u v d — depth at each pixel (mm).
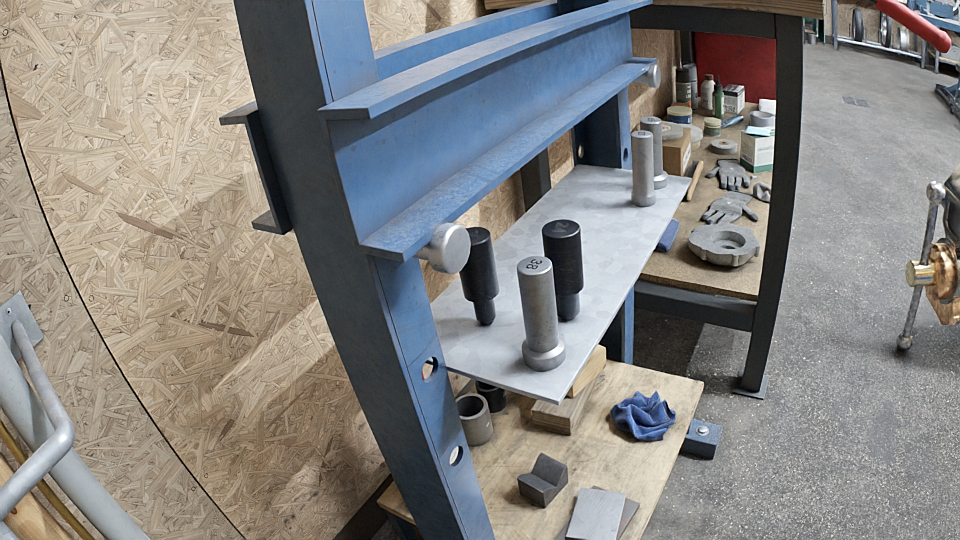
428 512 577
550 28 458
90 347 460
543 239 469
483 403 881
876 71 3805
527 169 1159
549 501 764
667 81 2222
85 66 393
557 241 458
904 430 934
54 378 417
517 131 499
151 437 542
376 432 522
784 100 794
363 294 397
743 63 2265
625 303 935
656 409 867
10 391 273
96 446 468
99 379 473
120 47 425
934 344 1119
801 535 815
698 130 1807
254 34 310
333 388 831
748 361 1114
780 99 797
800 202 1875
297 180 367
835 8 4334
